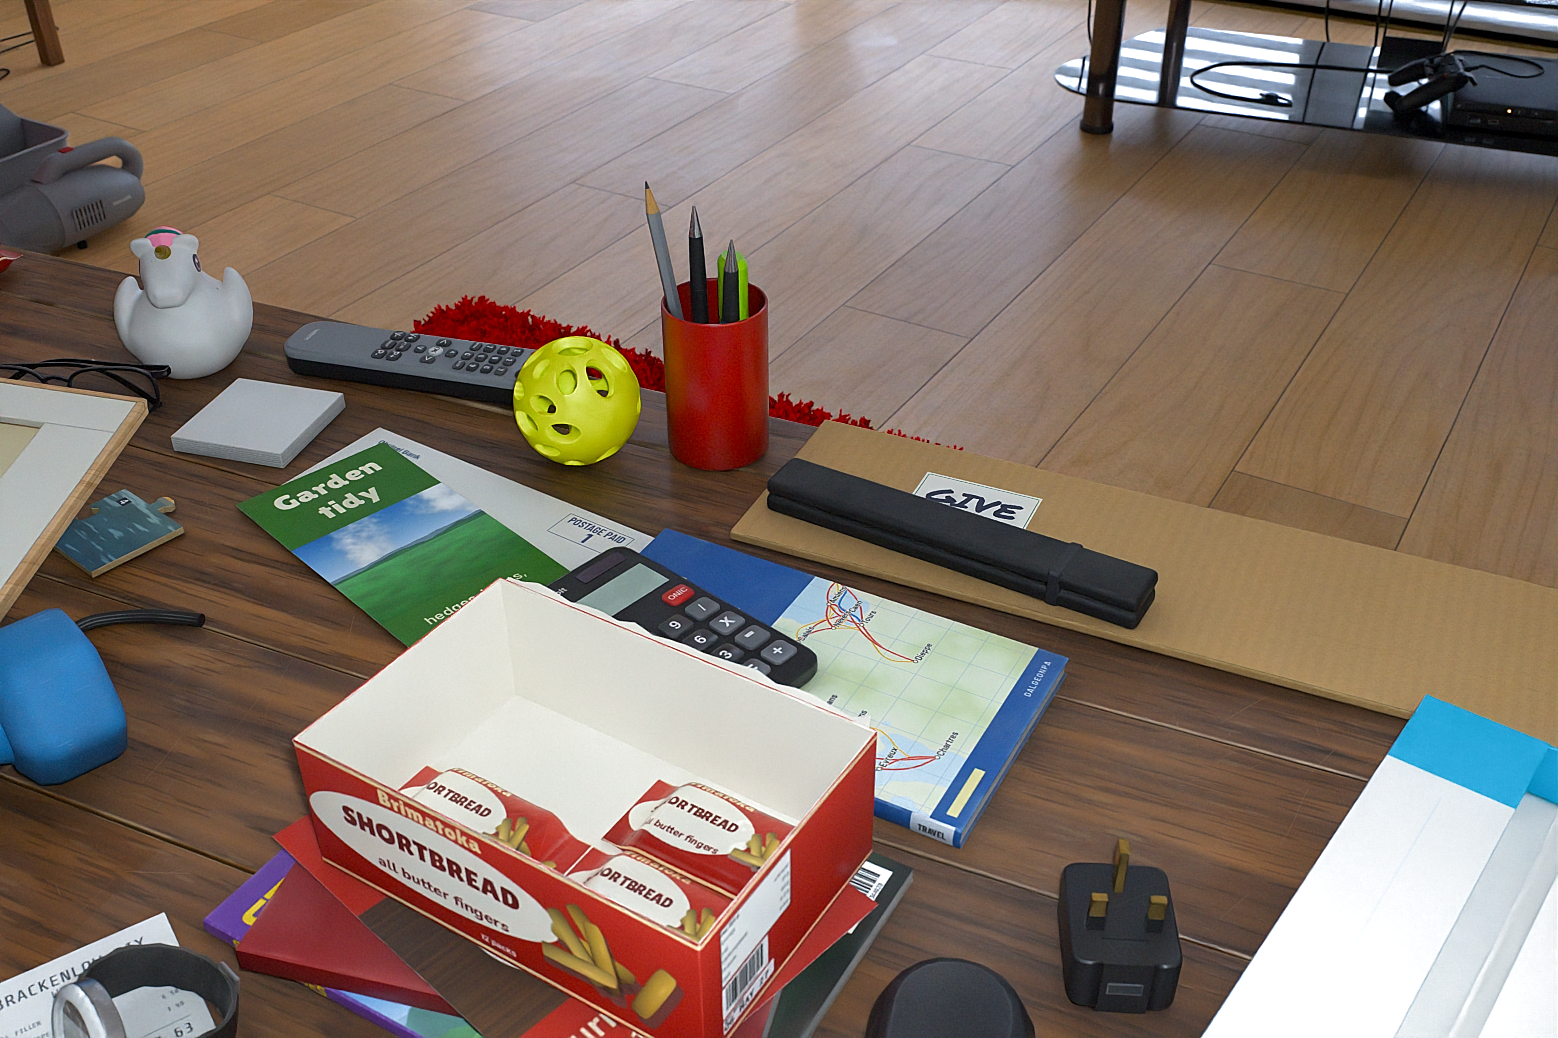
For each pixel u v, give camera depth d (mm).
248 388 984
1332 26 3061
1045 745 722
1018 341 1976
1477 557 1582
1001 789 698
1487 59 2493
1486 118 2334
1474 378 1890
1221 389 1871
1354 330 1995
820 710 610
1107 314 2037
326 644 787
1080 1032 590
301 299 2089
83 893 651
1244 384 1880
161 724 738
